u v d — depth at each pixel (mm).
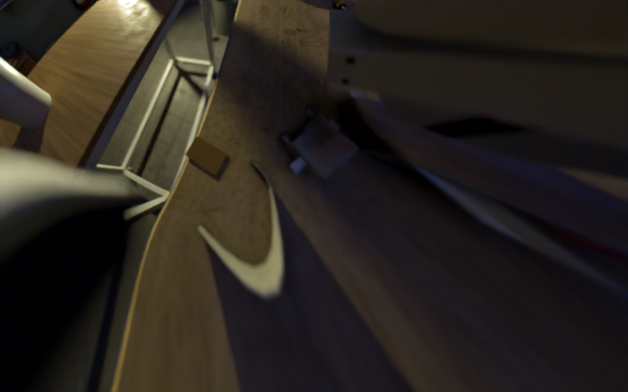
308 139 114
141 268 101
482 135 80
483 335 81
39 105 232
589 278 89
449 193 91
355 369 78
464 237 91
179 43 1563
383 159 104
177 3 423
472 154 93
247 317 84
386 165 104
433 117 82
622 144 56
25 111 202
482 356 80
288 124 155
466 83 56
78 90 267
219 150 161
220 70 242
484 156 92
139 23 369
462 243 90
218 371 82
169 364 85
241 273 86
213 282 90
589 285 88
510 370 79
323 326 81
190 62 1192
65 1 1602
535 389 79
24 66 853
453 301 84
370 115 107
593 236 82
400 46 59
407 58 57
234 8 1169
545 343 82
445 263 87
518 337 82
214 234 101
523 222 87
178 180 150
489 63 51
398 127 100
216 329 85
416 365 79
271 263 87
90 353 476
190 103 1088
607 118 53
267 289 81
